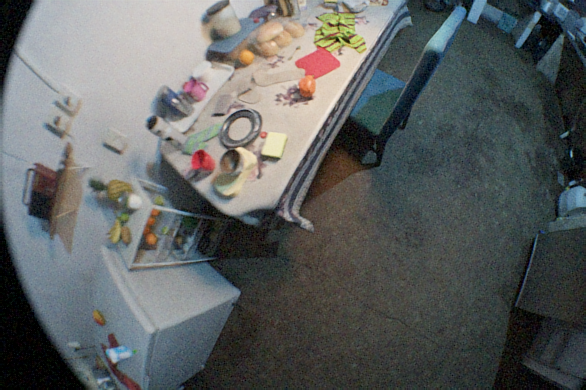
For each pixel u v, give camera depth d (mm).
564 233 726
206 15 748
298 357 949
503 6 1915
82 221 390
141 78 592
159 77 687
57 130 224
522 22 1773
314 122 715
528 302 736
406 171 1444
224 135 726
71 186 329
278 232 1339
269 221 790
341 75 801
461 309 994
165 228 770
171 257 924
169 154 720
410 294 1103
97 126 439
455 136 1523
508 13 1941
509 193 1284
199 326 676
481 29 2188
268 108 769
